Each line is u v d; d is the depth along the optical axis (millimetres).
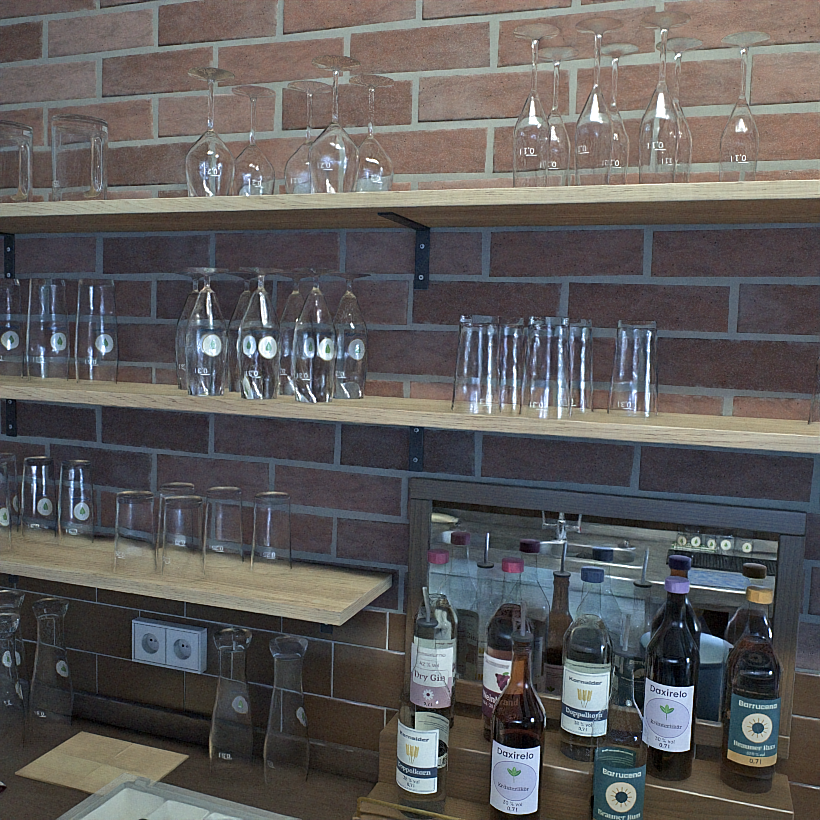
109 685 1669
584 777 1234
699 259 1248
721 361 1247
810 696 1240
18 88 1636
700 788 1197
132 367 1595
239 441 1529
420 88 1367
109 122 1571
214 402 1285
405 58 1374
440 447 1404
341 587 1359
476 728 1362
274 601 1279
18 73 1633
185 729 1597
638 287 1280
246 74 1471
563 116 1299
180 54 1510
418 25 1364
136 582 1359
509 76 1319
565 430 1111
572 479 1335
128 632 1644
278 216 1296
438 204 1145
